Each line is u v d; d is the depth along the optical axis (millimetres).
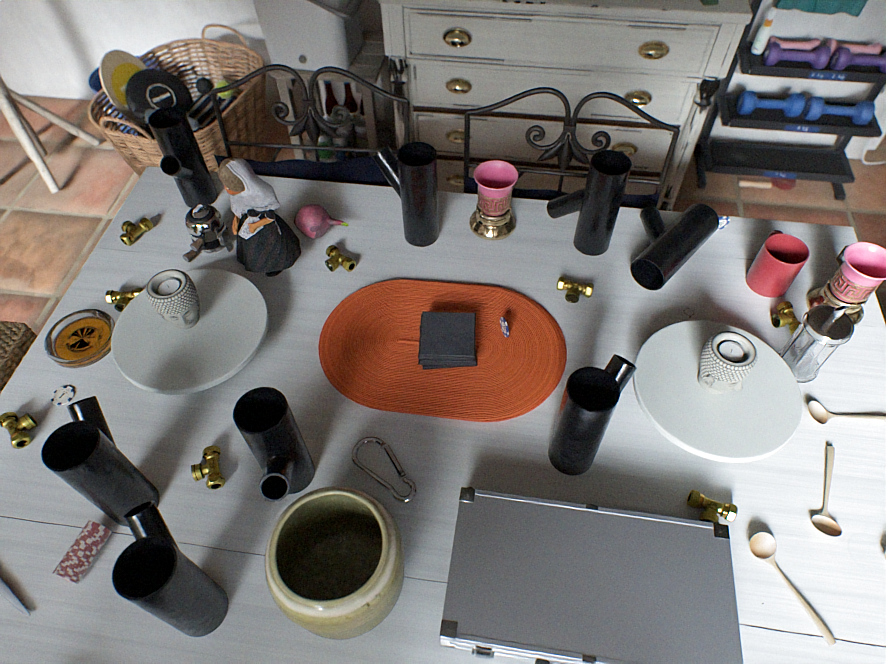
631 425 1076
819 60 2117
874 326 1192
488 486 1015
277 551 859
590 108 1986
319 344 1170
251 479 1028
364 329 1189
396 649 877
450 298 1231
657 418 1014
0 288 2302
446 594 856
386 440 1066
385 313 1211
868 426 1068
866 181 2575
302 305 1242
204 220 1256
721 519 978
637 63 1803
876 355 1153
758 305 1225
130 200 1429
